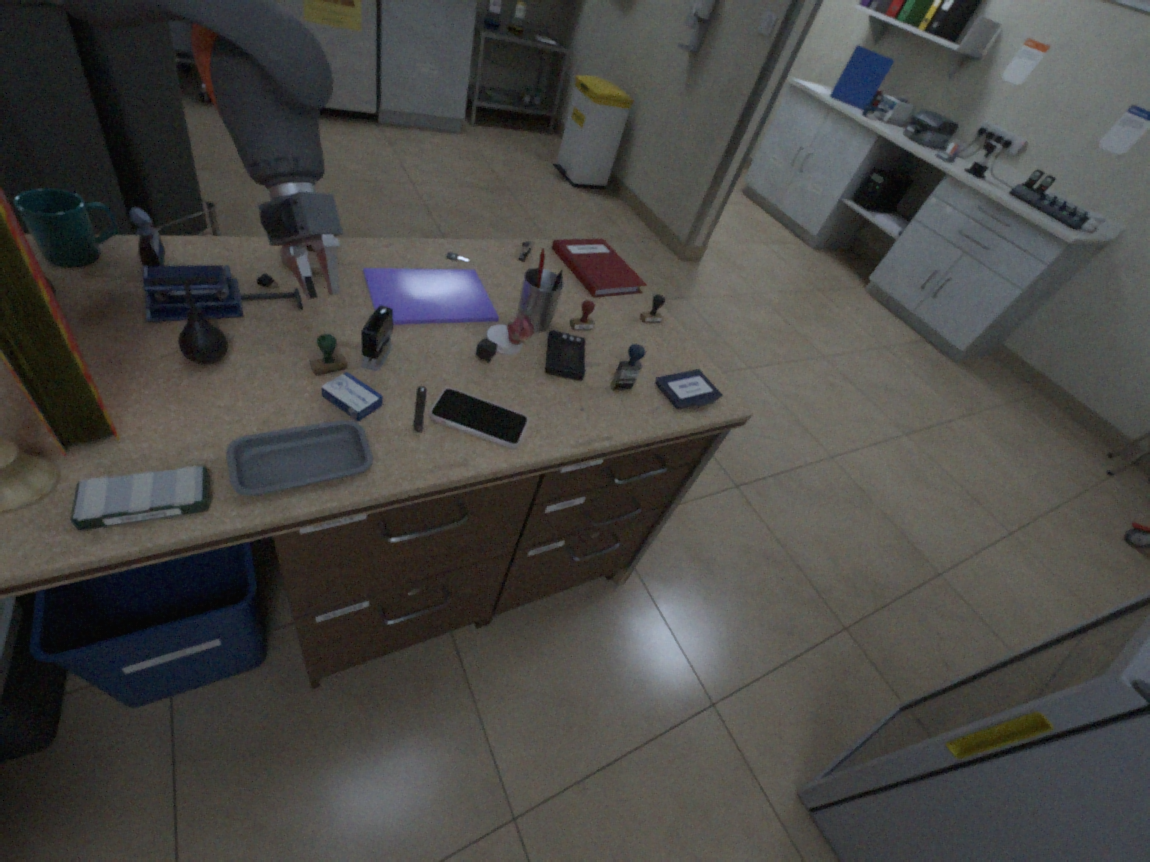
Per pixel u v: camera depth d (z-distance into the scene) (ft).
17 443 2.093
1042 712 2.782
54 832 3.163
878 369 9.955
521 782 3.970
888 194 12.201
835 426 8.287
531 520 3.433
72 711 3.557
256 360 2.707
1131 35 9.267
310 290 2.537
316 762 3.723
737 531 6.252
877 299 12.277
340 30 9.902
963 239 10.463
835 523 6.796
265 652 4.027
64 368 1.907
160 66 5.375
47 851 3.105
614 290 4.110
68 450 2.129
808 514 6.774
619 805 4.040
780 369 9.003
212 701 3.799
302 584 2.782
